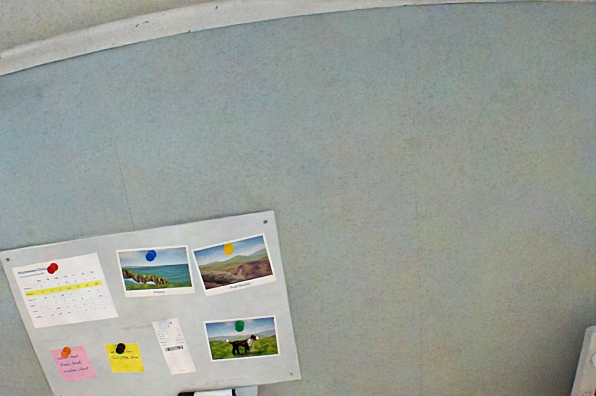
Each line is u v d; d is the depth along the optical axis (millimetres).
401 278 909
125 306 871
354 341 941
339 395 979
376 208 864
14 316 868
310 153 825
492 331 968
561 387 1046
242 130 804
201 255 852
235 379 936
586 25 794
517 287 942
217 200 835
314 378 960
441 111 823
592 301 977
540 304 962
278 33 763
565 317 981
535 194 885
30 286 843
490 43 793
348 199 855
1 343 883
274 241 857
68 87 755
